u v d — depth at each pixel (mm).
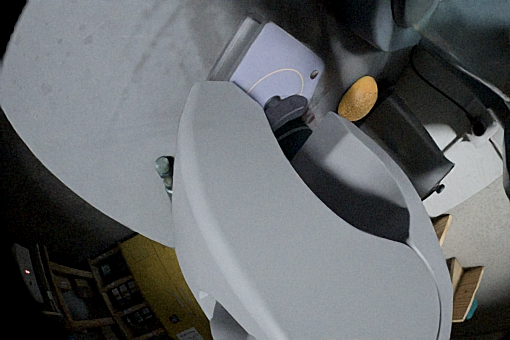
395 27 125
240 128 51
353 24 127
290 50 110
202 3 73
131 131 97
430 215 500
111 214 125
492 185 305
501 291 229
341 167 92
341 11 121
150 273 1520
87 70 53
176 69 92
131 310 1187
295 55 116
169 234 237
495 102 136
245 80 106
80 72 51
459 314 255
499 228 287
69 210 856
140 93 86
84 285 1028
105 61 59
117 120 84
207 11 78
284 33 96
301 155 126
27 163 402
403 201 61
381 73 312
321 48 159
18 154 318
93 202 101
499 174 274
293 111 133
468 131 304
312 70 141
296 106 135
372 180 78
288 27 119
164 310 1312
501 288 234
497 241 291
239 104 63
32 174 457
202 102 56
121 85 74
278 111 132
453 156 387
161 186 154
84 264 1323
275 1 97
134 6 52
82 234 1093
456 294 349
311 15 122
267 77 116
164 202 174
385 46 140
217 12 82
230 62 103
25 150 370
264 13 100
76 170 76
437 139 414
